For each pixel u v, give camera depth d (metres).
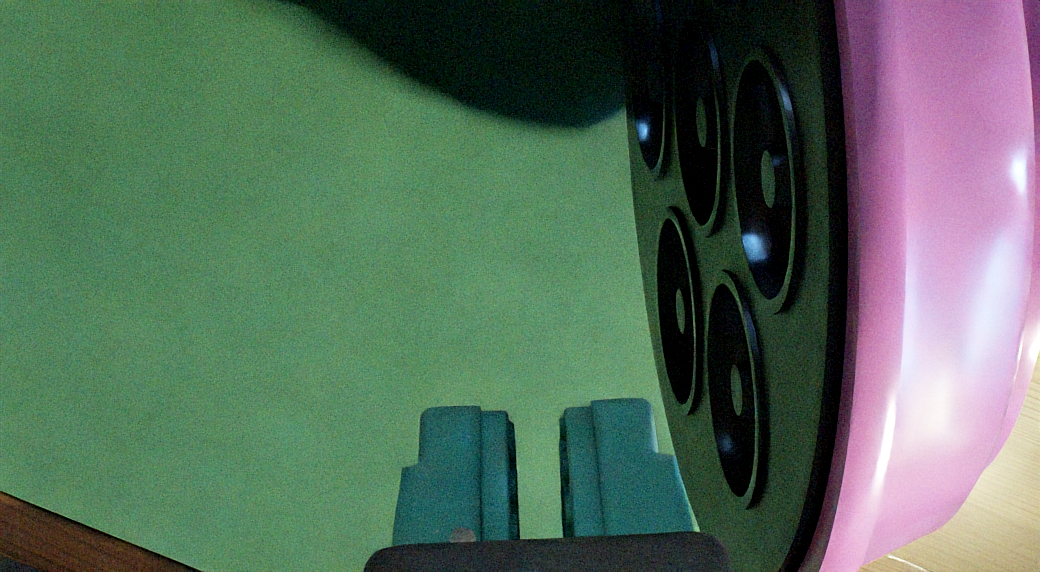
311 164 0.557
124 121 0.546
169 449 0.575
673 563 0.151
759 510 0.402
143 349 0.565
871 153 0.319
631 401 0.222
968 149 0.336
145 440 0.573
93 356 0.564
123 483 0.576
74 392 0.566
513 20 0.553
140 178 0.551
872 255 0.322
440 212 0.566
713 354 0.443
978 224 0.339
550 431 0.589
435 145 0.560
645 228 0.530
